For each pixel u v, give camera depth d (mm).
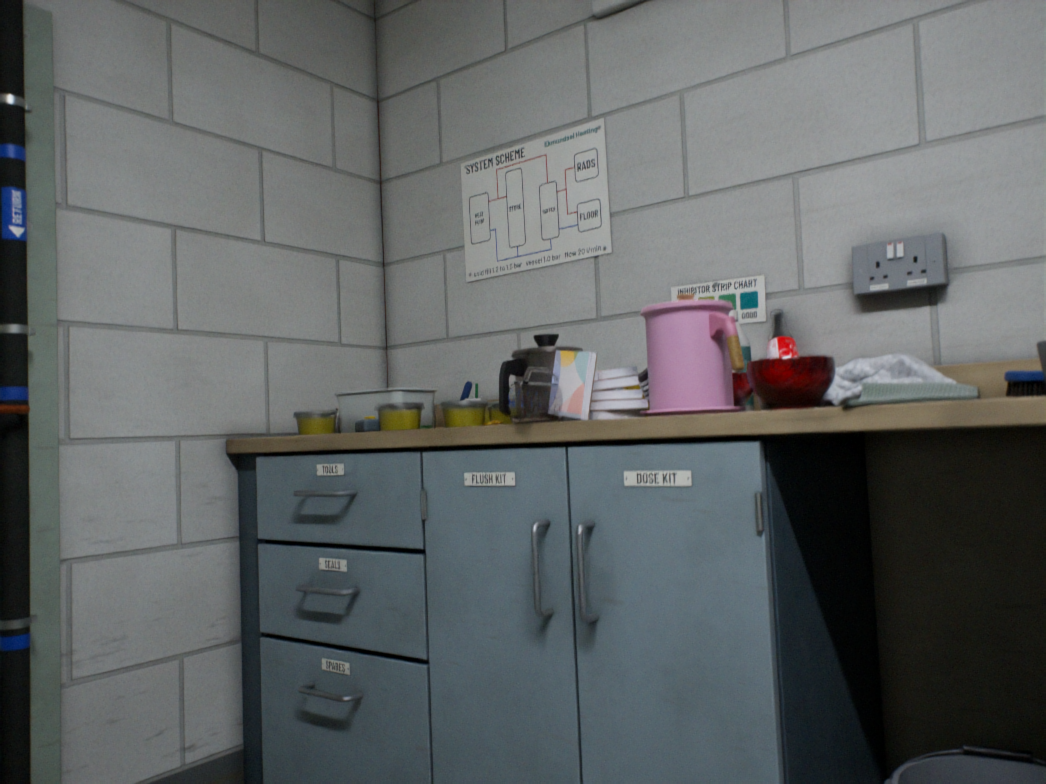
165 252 1827
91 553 1663
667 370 1317
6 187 1499
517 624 1415
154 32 1842
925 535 1479
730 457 1196
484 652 1456
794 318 1644
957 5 1487
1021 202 1421
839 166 1601
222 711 1862
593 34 1934
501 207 2081
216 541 1879
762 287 1681
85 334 1682
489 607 1451
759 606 1167
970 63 1471
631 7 1875
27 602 1481
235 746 1882
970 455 1440
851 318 1580
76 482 1650
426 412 2011
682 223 1791
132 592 1722
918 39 1524
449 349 2179
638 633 1278
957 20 1485
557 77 1992
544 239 2001
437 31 2224
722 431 1195
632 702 1282
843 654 1374
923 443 1484
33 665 1550
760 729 1163
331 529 1697
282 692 1779
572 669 1348
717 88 1749
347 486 1671
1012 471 1403
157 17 1853
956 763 1311
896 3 1545
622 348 1873
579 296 1942
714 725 1203
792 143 1653
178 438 1824
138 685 1719
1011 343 1425
